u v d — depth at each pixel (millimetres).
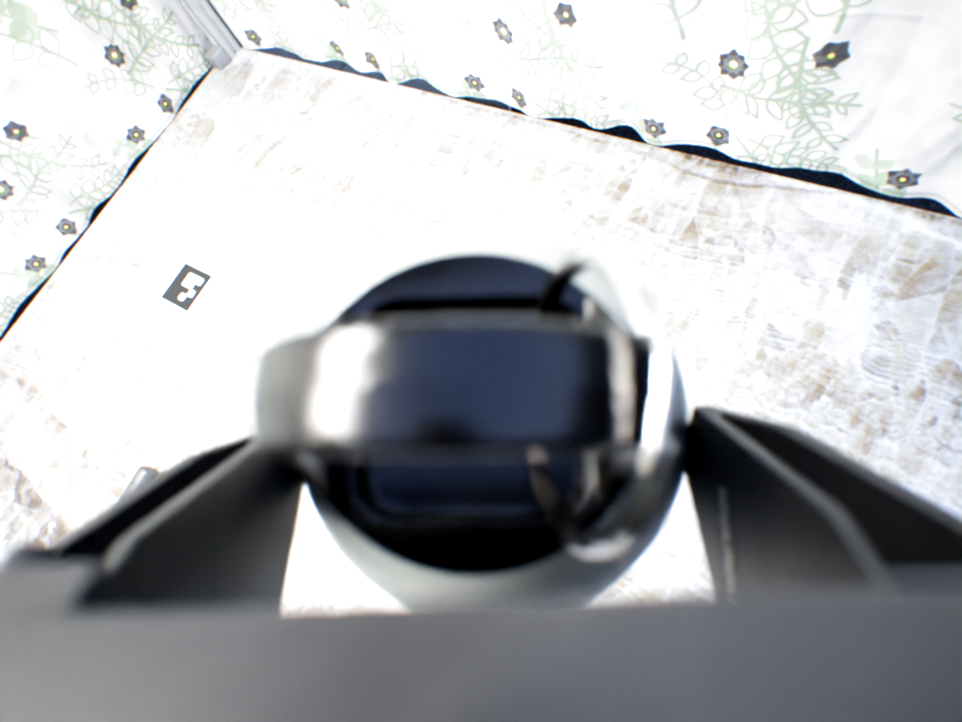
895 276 563
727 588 81
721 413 87
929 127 506
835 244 590
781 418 541
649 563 524
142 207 897
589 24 584
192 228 850
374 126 831
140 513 77
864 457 511
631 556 89
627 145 704
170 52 929
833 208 605
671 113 640
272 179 845
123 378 774
